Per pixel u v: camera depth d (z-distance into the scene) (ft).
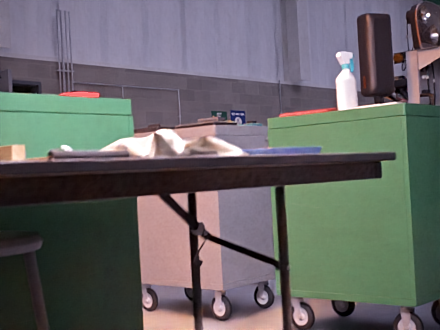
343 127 9.990
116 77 38.111
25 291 6.281
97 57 37.674
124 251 7.131
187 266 12.021
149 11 40.800
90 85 36.805
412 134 9.494
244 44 46.694
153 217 12.531
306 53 49.555
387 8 61.379
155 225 12.502
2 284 6.119
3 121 6.204
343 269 10.044
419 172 9.587
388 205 9.567
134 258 7.222
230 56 45.826
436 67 16.829
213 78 43.785
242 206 11.980
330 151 10.138
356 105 10.232
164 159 3.891
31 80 34.213
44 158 5.106
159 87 40.397
